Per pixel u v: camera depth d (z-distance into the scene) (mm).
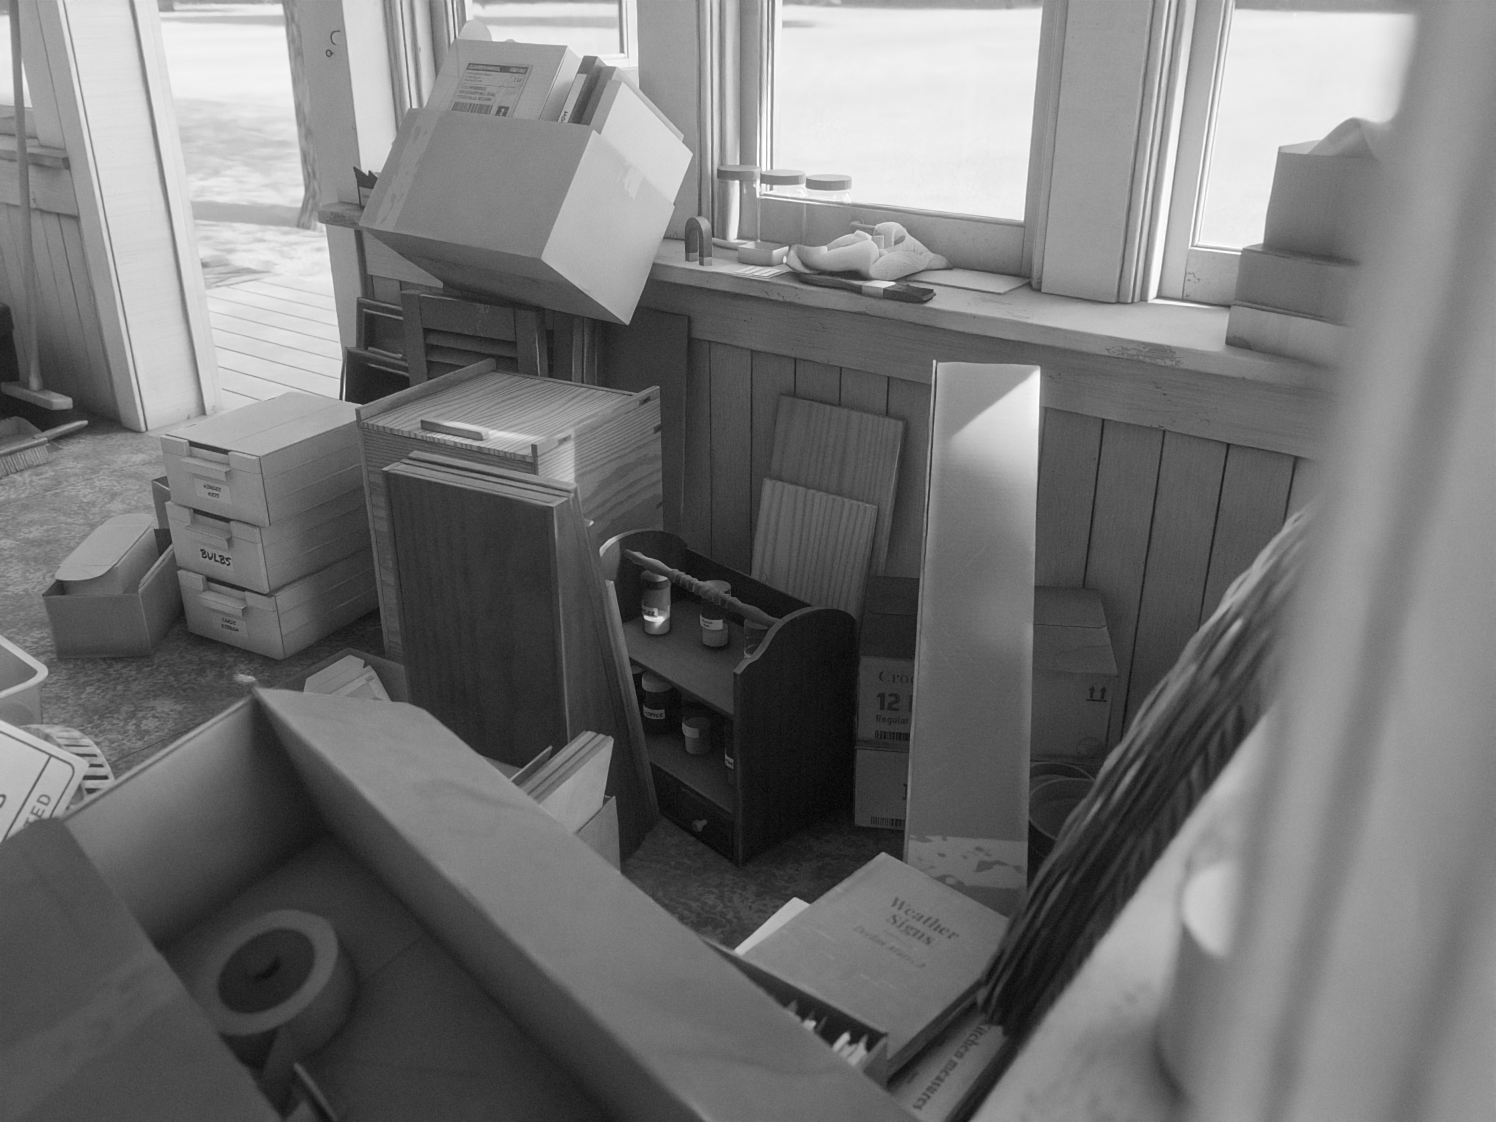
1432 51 156
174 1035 816
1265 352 1640
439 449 1971
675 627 2030
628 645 1975
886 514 2122
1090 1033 590
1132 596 1964
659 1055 773
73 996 852
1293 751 196
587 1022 815
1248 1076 219
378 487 2065
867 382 2117
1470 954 174
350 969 1037
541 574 1560
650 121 2049
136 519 2573
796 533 2209
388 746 1070
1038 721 1801
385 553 2112
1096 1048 582
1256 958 211
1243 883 228
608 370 2404
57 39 3141
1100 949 642
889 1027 1162
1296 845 200
